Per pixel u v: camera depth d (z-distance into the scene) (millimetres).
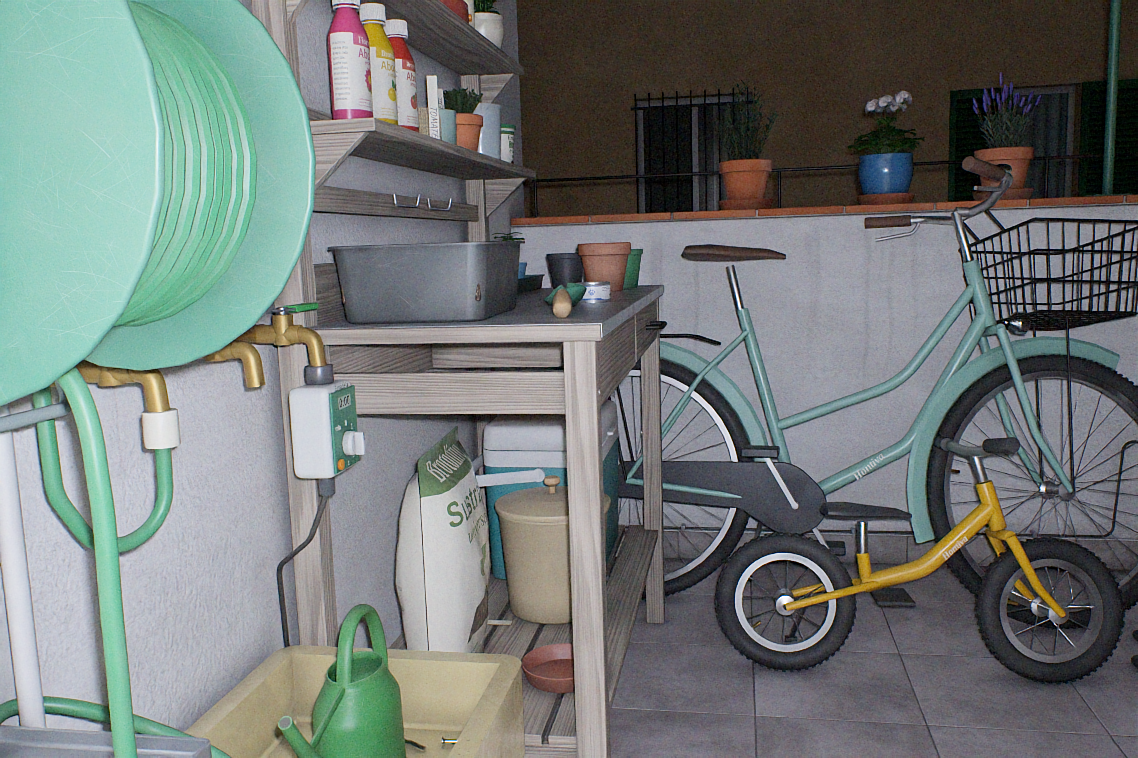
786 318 2787
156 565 1127
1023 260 2652
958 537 2072
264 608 1381
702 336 2608
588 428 1330
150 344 782
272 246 752
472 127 1956
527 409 1354
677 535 2924
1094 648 2043
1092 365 2365
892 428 2779
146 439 919
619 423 2918
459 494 1538
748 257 2489
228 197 701
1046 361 2354
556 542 1787
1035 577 2007
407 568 1504
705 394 2536
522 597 1836
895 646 2258
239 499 1314
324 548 1444
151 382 915
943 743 1823
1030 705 1957
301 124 734
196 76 674
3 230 567
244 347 1101
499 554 2070
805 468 2839
